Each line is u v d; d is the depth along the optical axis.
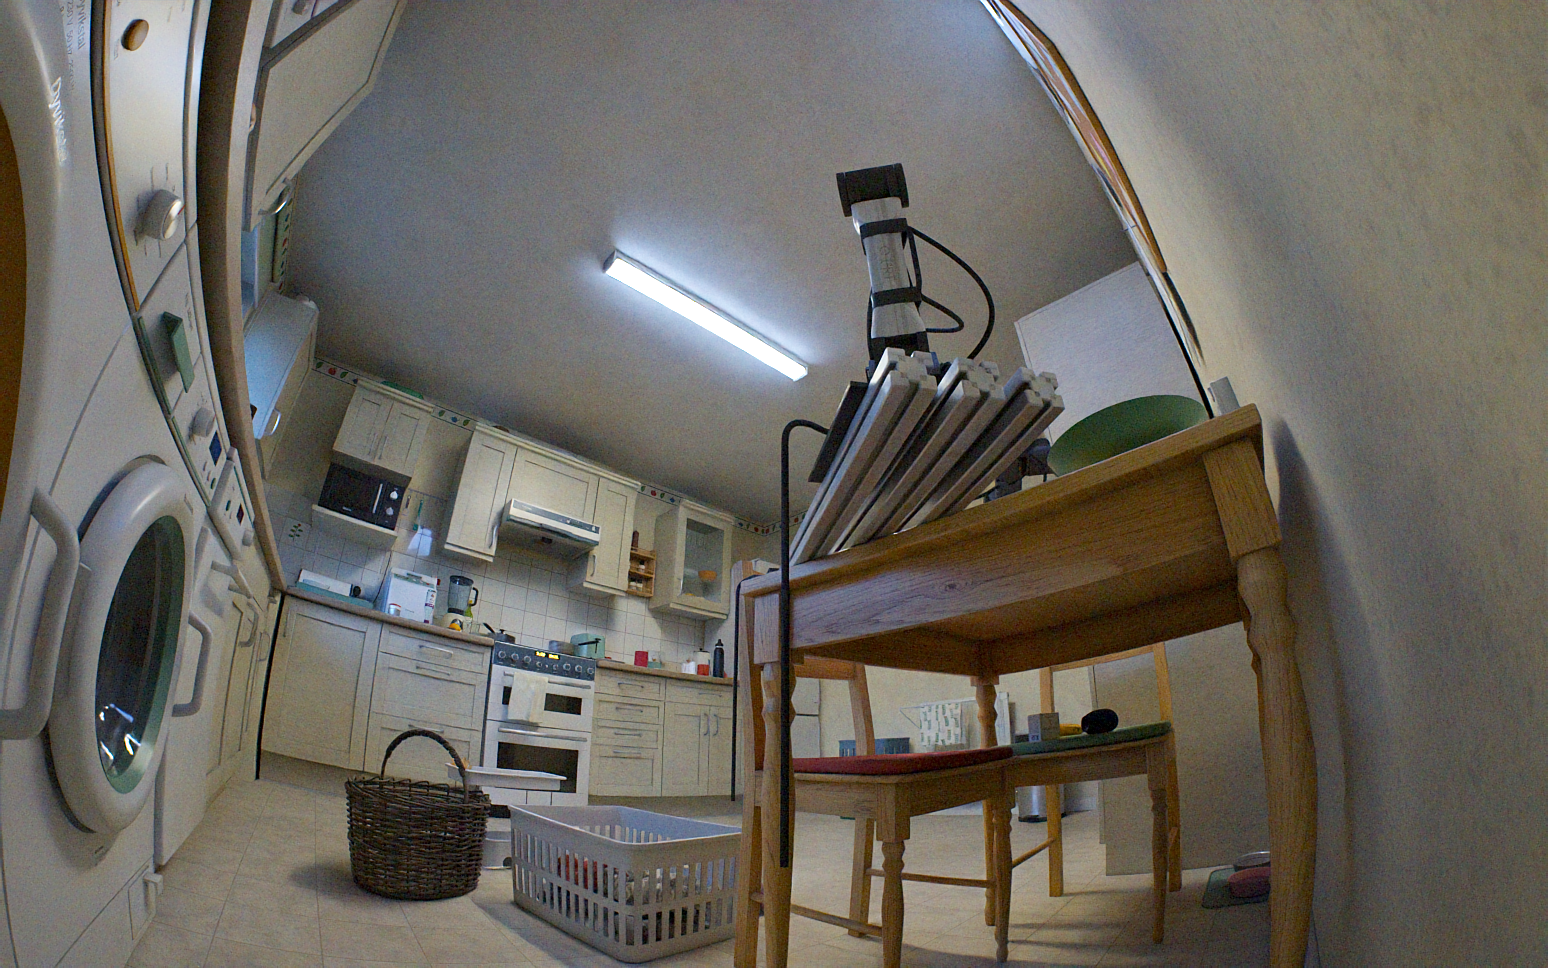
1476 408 0.071
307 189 1.749
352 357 2.847
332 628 2.053
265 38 0.536
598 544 3.356
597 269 2.409
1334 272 0.149
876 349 0.646
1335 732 0.366
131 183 0.185
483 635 2.575
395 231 2.068
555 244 2.256
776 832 0.711
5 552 0.113
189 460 0.511
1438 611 0.116
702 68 1.563
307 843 1.072
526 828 1.153
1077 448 0.611
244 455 0.790
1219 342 0.647
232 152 0.297
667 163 1.919
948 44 1.438
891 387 0.433
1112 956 0.687
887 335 0.647
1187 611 0.965
